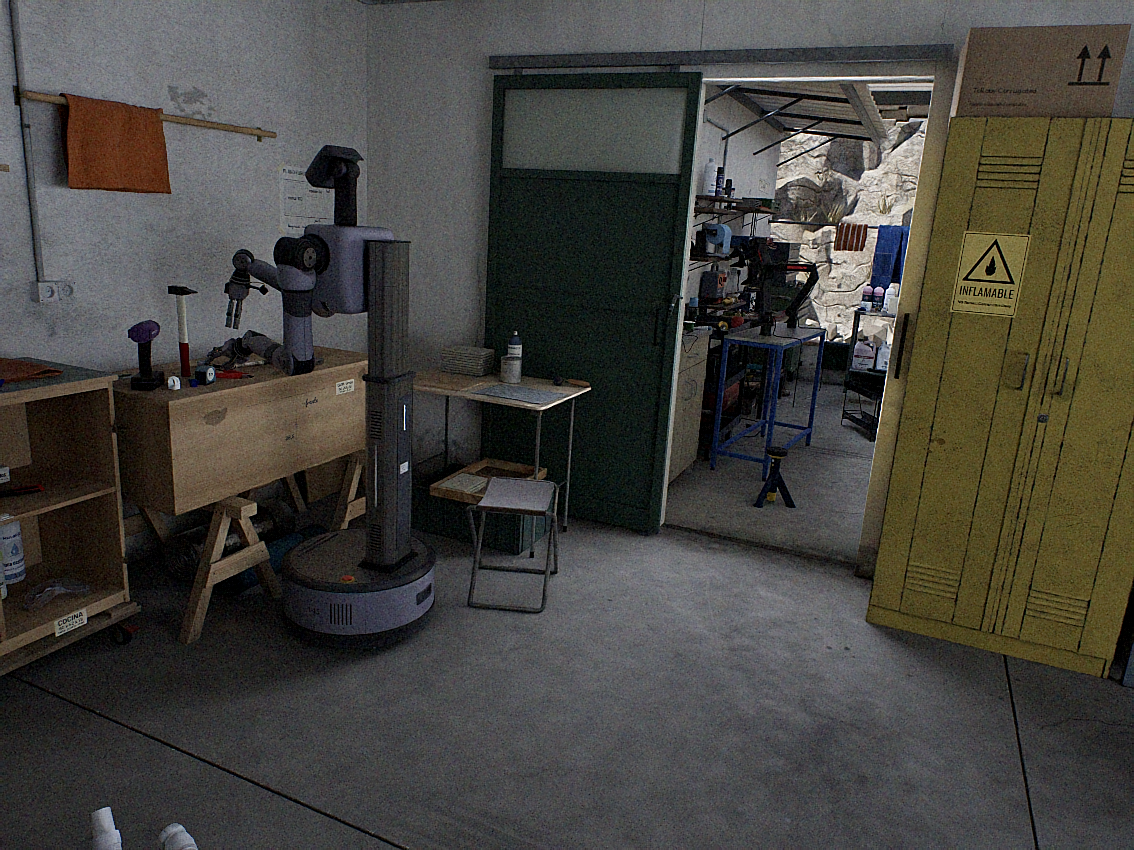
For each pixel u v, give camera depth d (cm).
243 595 297.4
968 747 234.0
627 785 209.4
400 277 249.4
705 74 332.5
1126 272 249.0
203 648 260.8
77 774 200.9
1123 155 243.4
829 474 494.3
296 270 231.3
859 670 272.1
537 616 295.4
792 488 462.6
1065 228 253.0
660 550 362.5
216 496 269.0
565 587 320.2
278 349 251.1
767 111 665.1
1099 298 253.3
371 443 257.3
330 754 214.2
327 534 293.0
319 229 240.1
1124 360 253.8
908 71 301.7
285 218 364.7
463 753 217.9
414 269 411.2
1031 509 273.4
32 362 236.9
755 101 641.2
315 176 244.7
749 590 327.7
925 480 285.9
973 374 272.6
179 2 299.2
